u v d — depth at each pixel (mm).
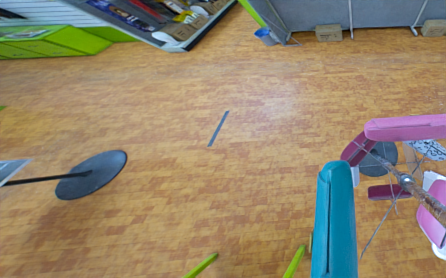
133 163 1337
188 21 2406
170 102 1746
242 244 1016
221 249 1002
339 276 143
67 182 1221
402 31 2679
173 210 1130
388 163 660
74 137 1489
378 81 1934
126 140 1467
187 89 1867
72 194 1173
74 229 1067
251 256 981
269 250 998
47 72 2068
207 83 1927
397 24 2558
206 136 1489
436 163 1325
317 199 202
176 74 2032
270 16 2046
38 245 1018
